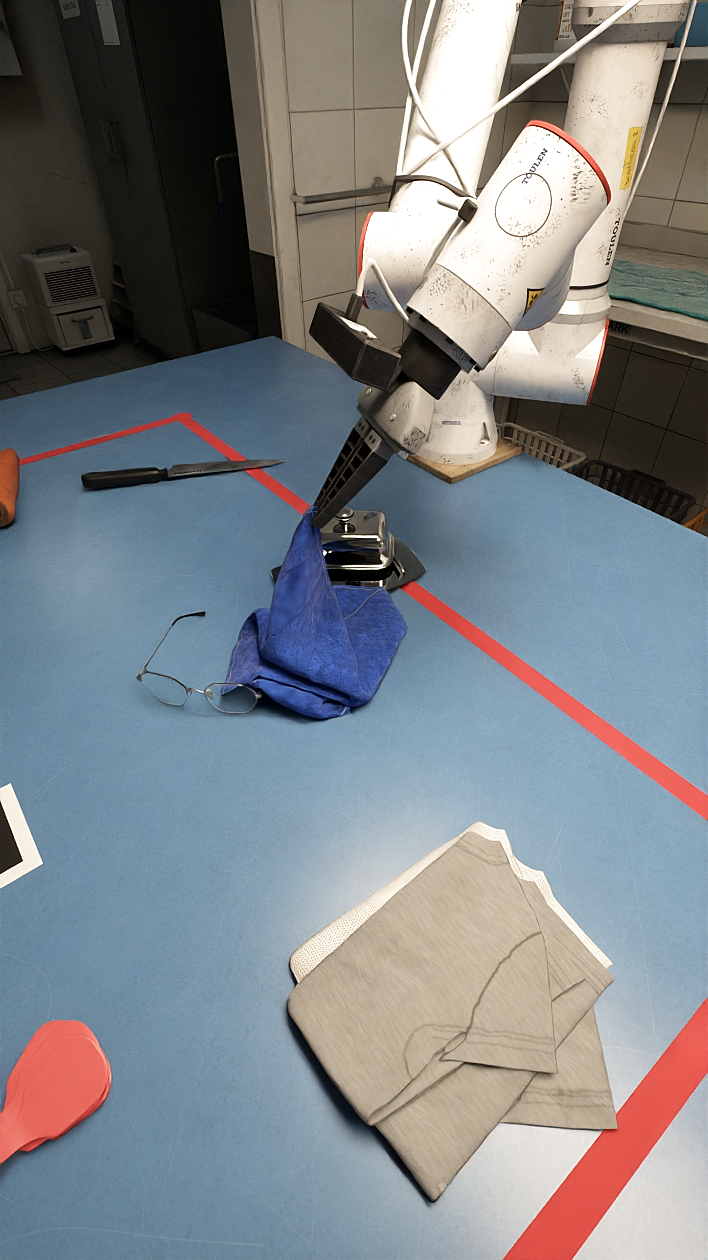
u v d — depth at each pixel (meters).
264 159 1.403
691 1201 0.337
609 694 0.613
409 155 0.536
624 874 0.475
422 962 0.413
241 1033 0.398
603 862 0.482
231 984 0.420
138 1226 0.332
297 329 1.680
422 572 0.750
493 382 0.868
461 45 0.534
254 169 1.445
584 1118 0.361
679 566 0.771
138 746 0.571
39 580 0.763
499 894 0.447
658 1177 0.344
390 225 0.519
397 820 0.512
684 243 1.661
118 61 2.549
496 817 0.513
